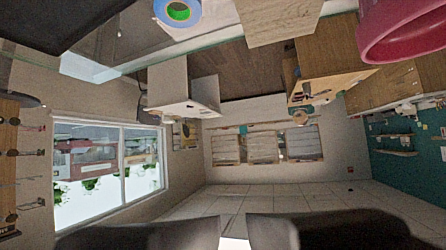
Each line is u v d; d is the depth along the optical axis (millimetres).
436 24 154
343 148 3472
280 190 3353
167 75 1593
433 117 1677
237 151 4246
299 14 177
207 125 4226
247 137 4052
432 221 1408
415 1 101
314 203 2498
